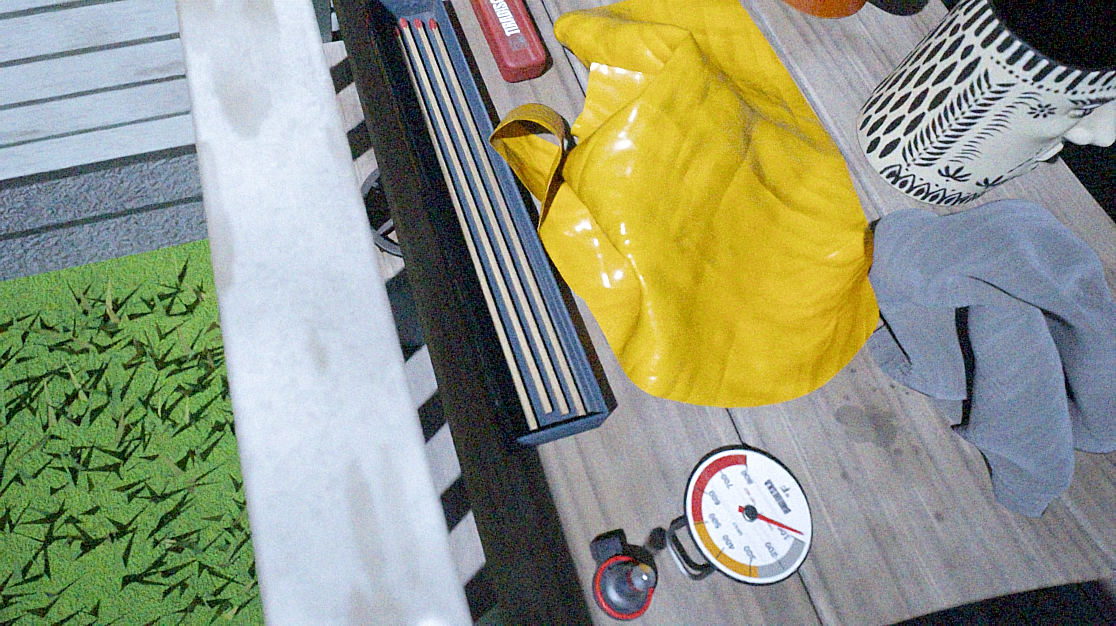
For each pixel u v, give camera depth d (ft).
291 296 1.224
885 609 1.377
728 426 1.534
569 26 1.945
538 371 1.570
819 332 1.588
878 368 1.603
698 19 2.060
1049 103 1.503
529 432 1.509
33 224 5.602
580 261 1.667
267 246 1.265
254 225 1.284
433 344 1.604
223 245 1.262
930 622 3.629
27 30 4.144
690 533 1.404
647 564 1.403
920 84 1.687
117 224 5.985
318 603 1.011
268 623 0.996
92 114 4.761
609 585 1.320
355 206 1.308
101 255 6.269
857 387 1.582
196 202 6.016
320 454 1.106
